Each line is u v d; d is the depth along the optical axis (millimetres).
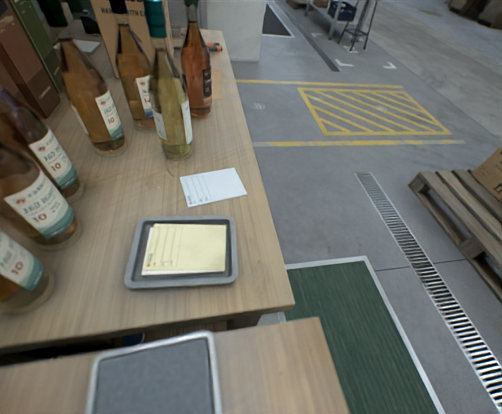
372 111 2537
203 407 237
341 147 2067
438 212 1673
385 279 1330
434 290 1322
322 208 1606
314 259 1359
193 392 243
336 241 1452
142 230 446
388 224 1589
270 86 2634
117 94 753
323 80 2888
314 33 4028
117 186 524
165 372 250
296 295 1216
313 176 1795
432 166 2042
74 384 251
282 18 4382
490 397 1035
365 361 1064
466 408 1001
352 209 1630
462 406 1004
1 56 523
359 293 1260
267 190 1652
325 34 4062
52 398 243
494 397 1133
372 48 3872
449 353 1128
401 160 2046
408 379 1040
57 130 616
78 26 1059
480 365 1111
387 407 970
